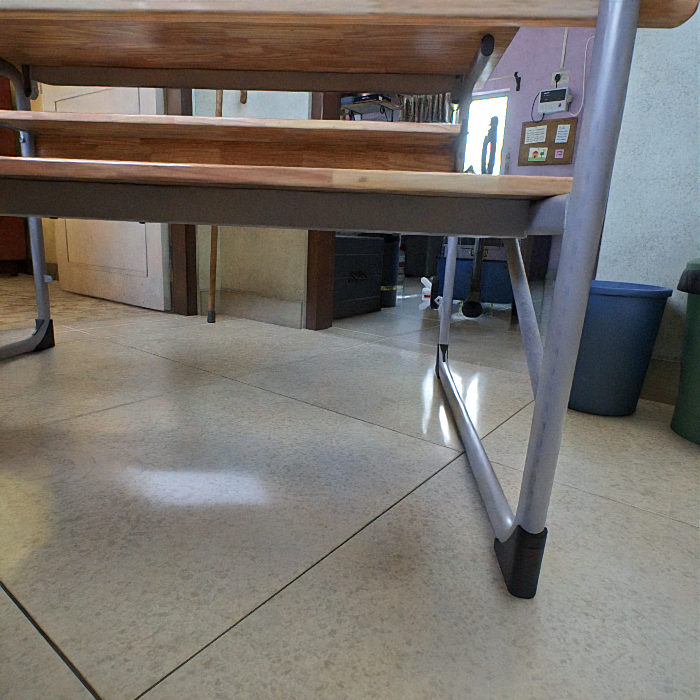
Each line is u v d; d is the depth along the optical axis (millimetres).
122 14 407
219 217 549
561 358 416
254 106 1778
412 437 875
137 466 723
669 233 1087
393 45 979
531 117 4859
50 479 676
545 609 478
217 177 491
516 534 480
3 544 536
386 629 445
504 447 851
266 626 442
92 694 372
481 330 1954
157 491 658
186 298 1950
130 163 495
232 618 449
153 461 741
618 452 852
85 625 434
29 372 1146
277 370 1258
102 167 498
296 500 652
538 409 446
